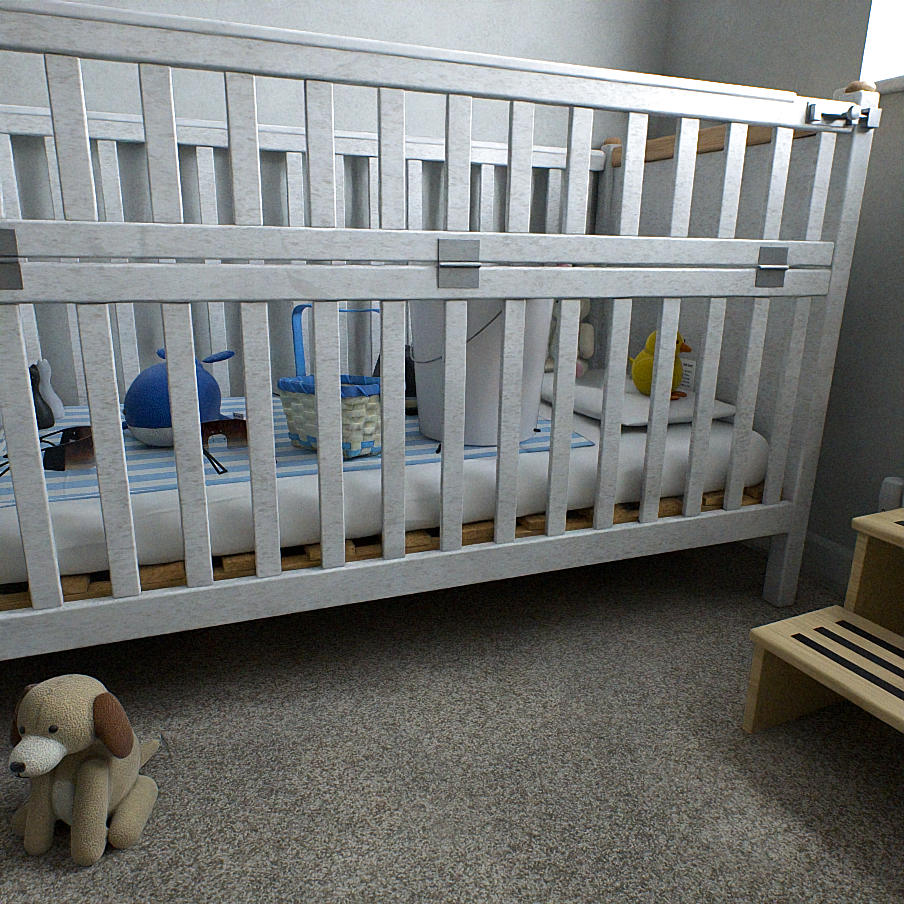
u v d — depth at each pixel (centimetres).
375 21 156.9
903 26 134.7
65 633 91.4
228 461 111.4
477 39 165.9
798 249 118.2
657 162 164.2
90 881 77.9
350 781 93.2
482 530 113.8
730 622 135.0
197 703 108.3
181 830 84.8
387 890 77.5
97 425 86.7
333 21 153.9
